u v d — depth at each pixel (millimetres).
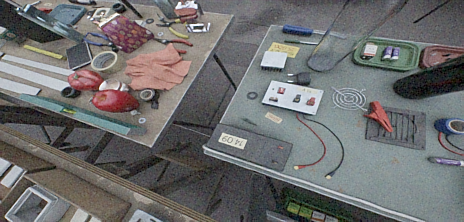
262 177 302
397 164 283
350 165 293
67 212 237
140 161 489
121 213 215
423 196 262
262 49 412
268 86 373
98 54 418
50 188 213
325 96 345
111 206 214
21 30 449
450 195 258
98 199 220
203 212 705
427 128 296
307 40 402
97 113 379
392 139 292
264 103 338
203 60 391
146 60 392
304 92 326
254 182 253
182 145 906
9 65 486
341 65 365
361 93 332
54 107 346
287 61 389
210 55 404
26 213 228
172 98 365
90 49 466
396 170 280
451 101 306
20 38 516
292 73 376
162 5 411
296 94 327
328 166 297
